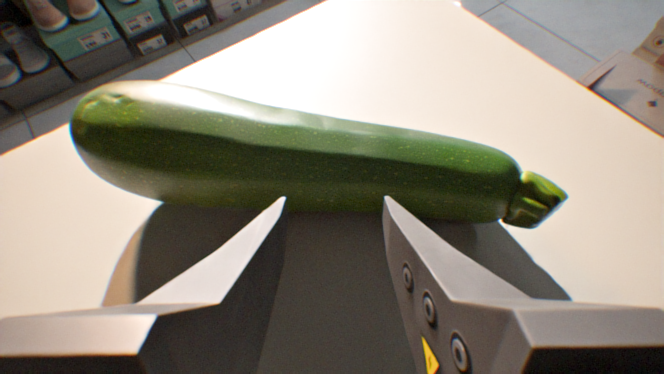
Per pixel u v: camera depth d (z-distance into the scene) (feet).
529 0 5.054
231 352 0.260
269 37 0.767
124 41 4.364
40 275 0.517
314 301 0.490
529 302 0.209
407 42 0.750
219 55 0.742
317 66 0.720
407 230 0.330
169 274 0.514
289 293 0.497
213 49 4.681
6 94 3.995
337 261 0.518
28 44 4.042
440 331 0.260
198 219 0.556
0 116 4.115
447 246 0.303
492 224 0.541
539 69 0.702
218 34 4.829
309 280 0.505
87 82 4.427
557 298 0.486
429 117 0.648
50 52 4.234
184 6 4.526
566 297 0.486
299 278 0.507
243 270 0.273
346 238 0.535
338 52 0.739
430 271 0.269
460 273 0.265
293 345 0.463
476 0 5.079
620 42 4.581
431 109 0.657
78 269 0.520
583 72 4.332
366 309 0.484
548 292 0.490
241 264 0.278
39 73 4.059
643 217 0.542
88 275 0.515
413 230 0.330
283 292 0.497
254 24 4.919
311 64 0.723
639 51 3.513
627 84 2.790
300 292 0.497
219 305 0.234
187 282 0.256
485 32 0.761
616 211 0.548
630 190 0.565
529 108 0.653
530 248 0.521
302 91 0.687
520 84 0.684
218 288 0.249
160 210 0.565
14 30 4.007
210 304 0.224
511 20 4.844
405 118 0.648
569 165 0.591
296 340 0.466
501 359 0.182
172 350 0.183
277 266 0.365
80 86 4.395
